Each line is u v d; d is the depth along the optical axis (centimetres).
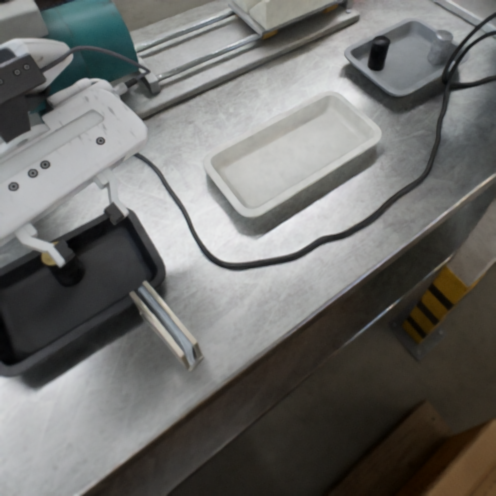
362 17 94.2
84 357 50.3
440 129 72.7
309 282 56.3
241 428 95.5
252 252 58.8
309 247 58.7
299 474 106.1
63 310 53.2
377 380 119.4
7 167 38.8
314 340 107.4
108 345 51.1
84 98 43.5
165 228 61.0
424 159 69.4
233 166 67.5
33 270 55.6
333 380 119.3
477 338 126.8
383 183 66.3
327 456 108.4
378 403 115.9
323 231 61.0
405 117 75.3
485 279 138.2
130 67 68.9
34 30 59.2
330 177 66.9
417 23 88.7
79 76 64.1
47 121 41.3
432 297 107.5
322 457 108.3
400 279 117.6
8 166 38.8
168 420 46.4
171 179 66.4
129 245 58.8
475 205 132.8
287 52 86.2
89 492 43.4
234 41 85.5
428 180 66.8
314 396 116.8
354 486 95.2
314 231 61.0
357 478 96.1
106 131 43.2
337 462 107.7
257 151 69.5
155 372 49.3
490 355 123.8
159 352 50.7
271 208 60.2
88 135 42.4
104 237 59.3
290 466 107.1
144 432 45.7
